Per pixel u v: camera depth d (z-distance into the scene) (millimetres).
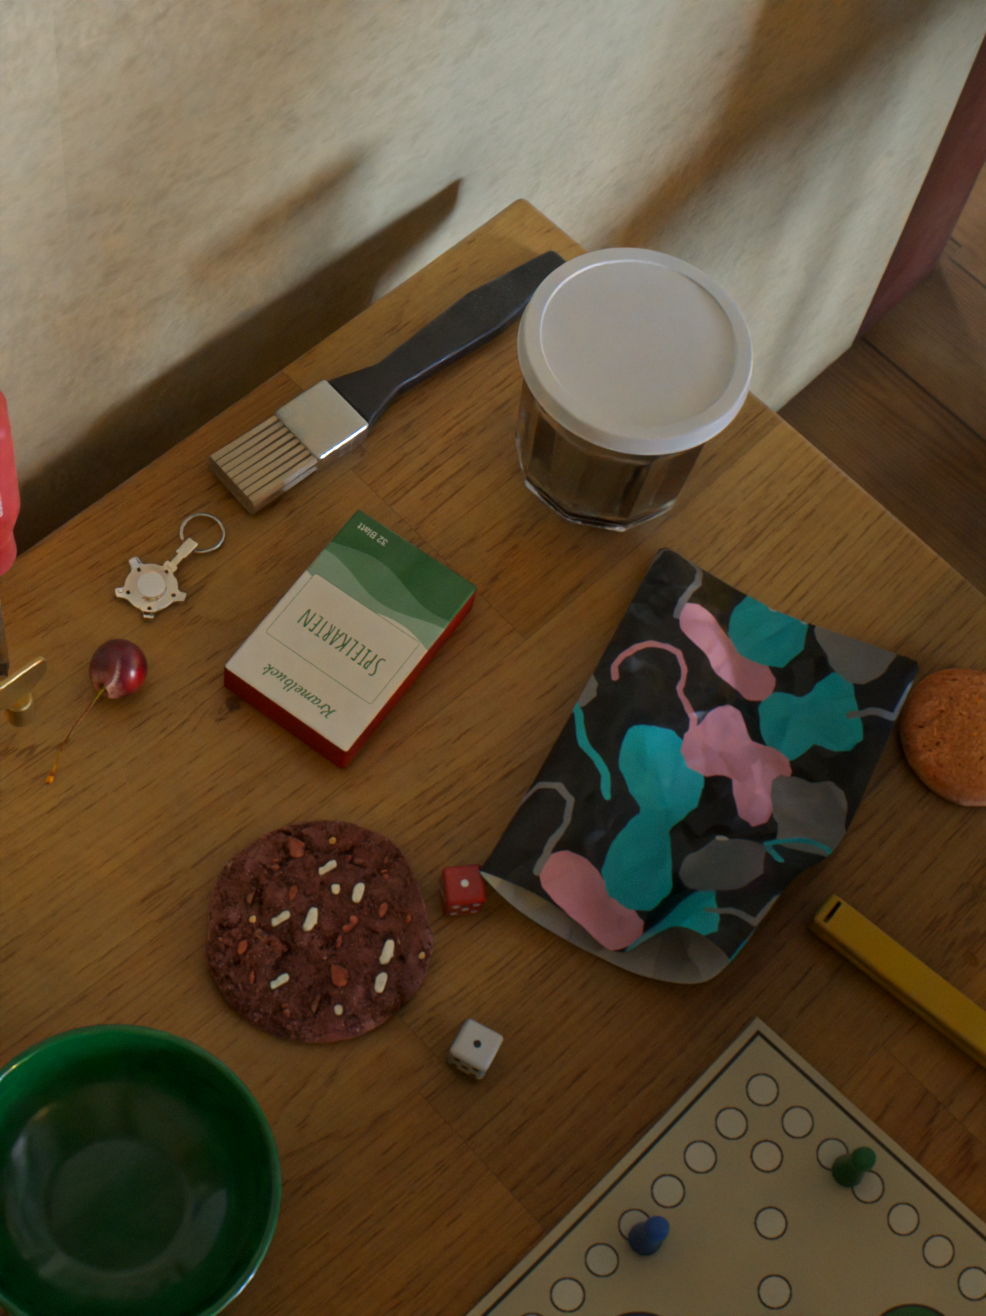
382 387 911
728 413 798
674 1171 699
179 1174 706
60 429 904
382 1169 710
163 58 770
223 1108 702
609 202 1163
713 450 892
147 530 886
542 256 952
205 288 907
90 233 815
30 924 779
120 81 761
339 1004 742
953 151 1625
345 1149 716
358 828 787
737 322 823
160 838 798
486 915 769
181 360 937
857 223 1552
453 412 914
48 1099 715
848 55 1285
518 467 894
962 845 769
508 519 878
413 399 919
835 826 776
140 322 889
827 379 1778
